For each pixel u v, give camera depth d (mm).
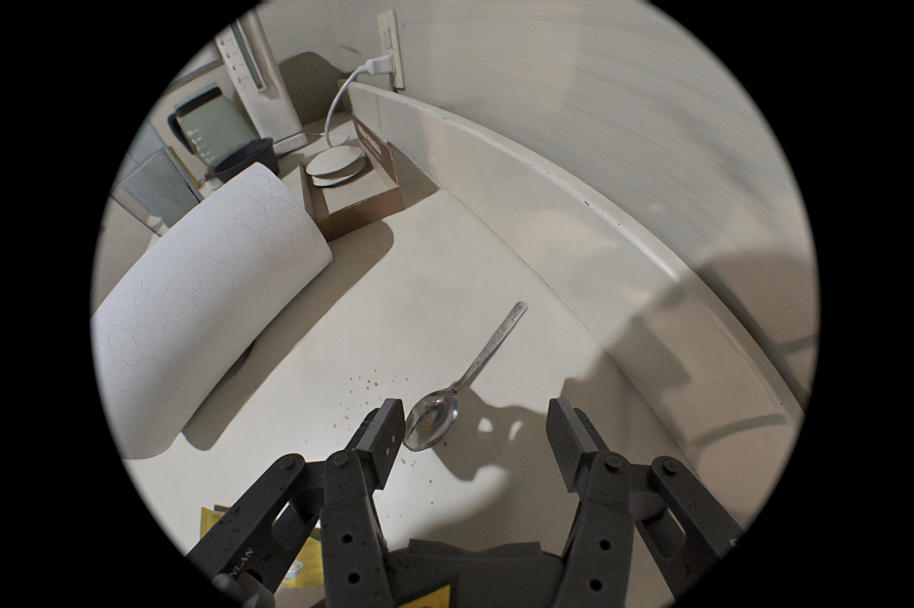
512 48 122
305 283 179
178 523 93
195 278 100
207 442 131
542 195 149
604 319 152
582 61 94
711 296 86
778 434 56
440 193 271
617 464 55
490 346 164
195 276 100
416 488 126
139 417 79
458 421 147
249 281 126
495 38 125
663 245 102
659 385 126
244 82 240
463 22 134
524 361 166
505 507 119
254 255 124
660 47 58
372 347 175
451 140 205
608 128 109
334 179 279
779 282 62
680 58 55
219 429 138
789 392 57
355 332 181
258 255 126
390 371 165
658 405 132
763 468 64
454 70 183
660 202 107
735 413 79
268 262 132
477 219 244
